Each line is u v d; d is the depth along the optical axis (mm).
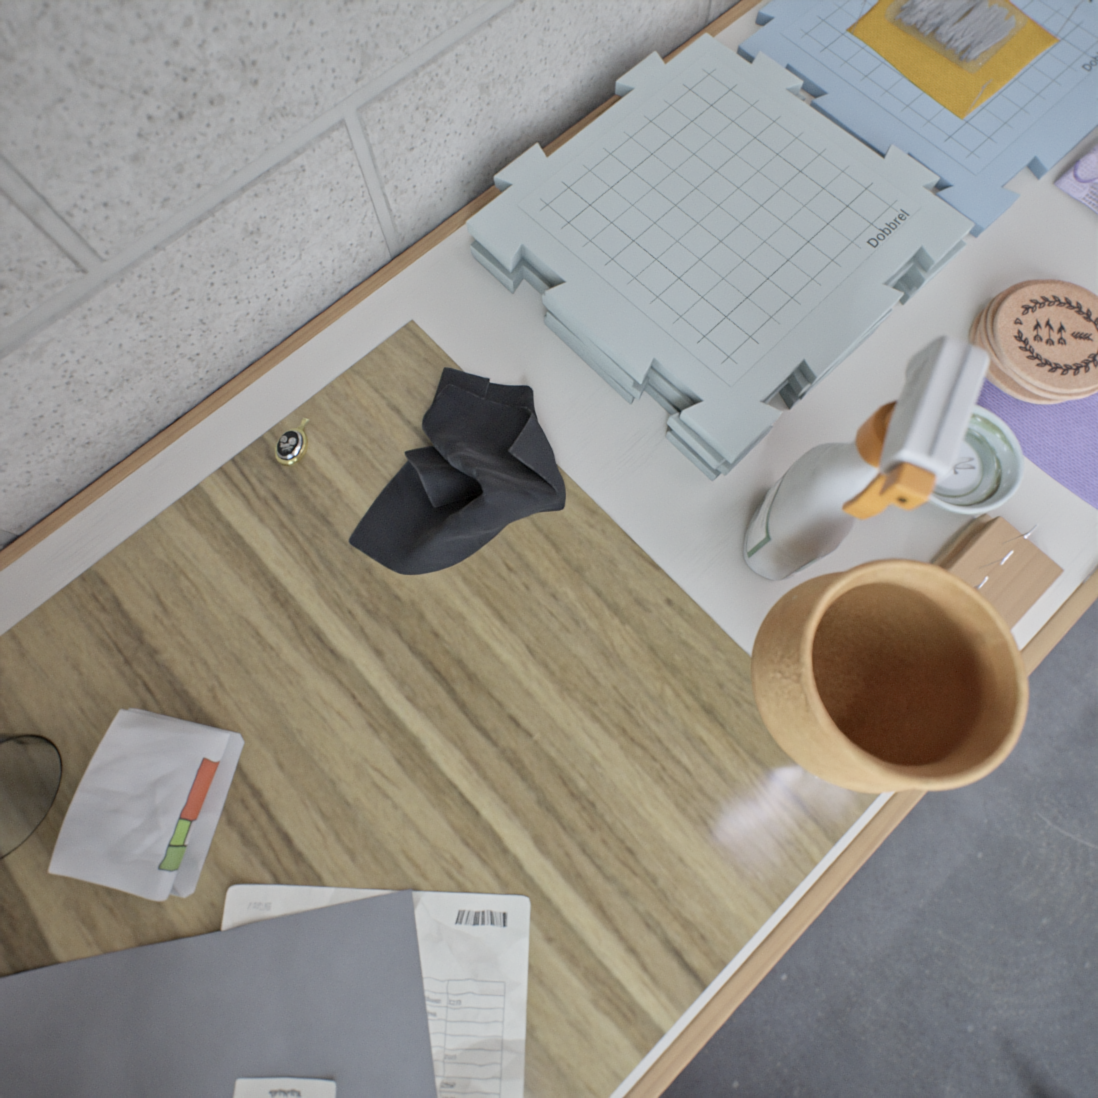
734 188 521
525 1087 400
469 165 551
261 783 449
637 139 535
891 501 279
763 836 436
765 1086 1141
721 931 422
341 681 467
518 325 545
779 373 476
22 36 295
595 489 505
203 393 529
